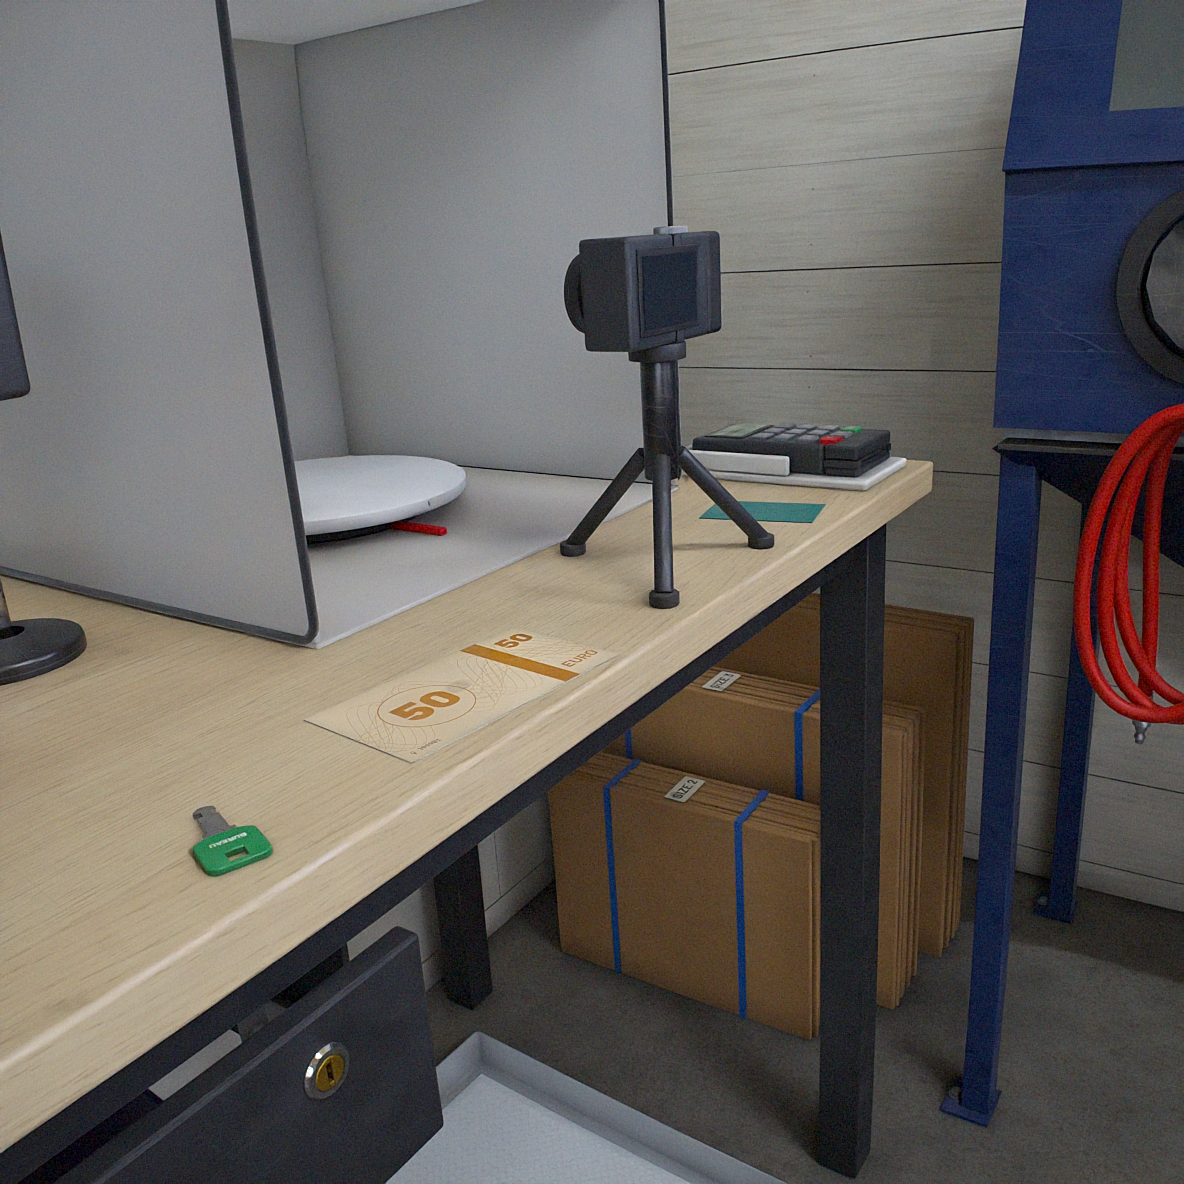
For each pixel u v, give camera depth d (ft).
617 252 1.909
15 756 1.564
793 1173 3.754
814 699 4.457
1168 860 4.939
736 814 4.318
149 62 1.716
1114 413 2.960
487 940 4.704
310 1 2.680
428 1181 3.790
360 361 3.475
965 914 5.108
